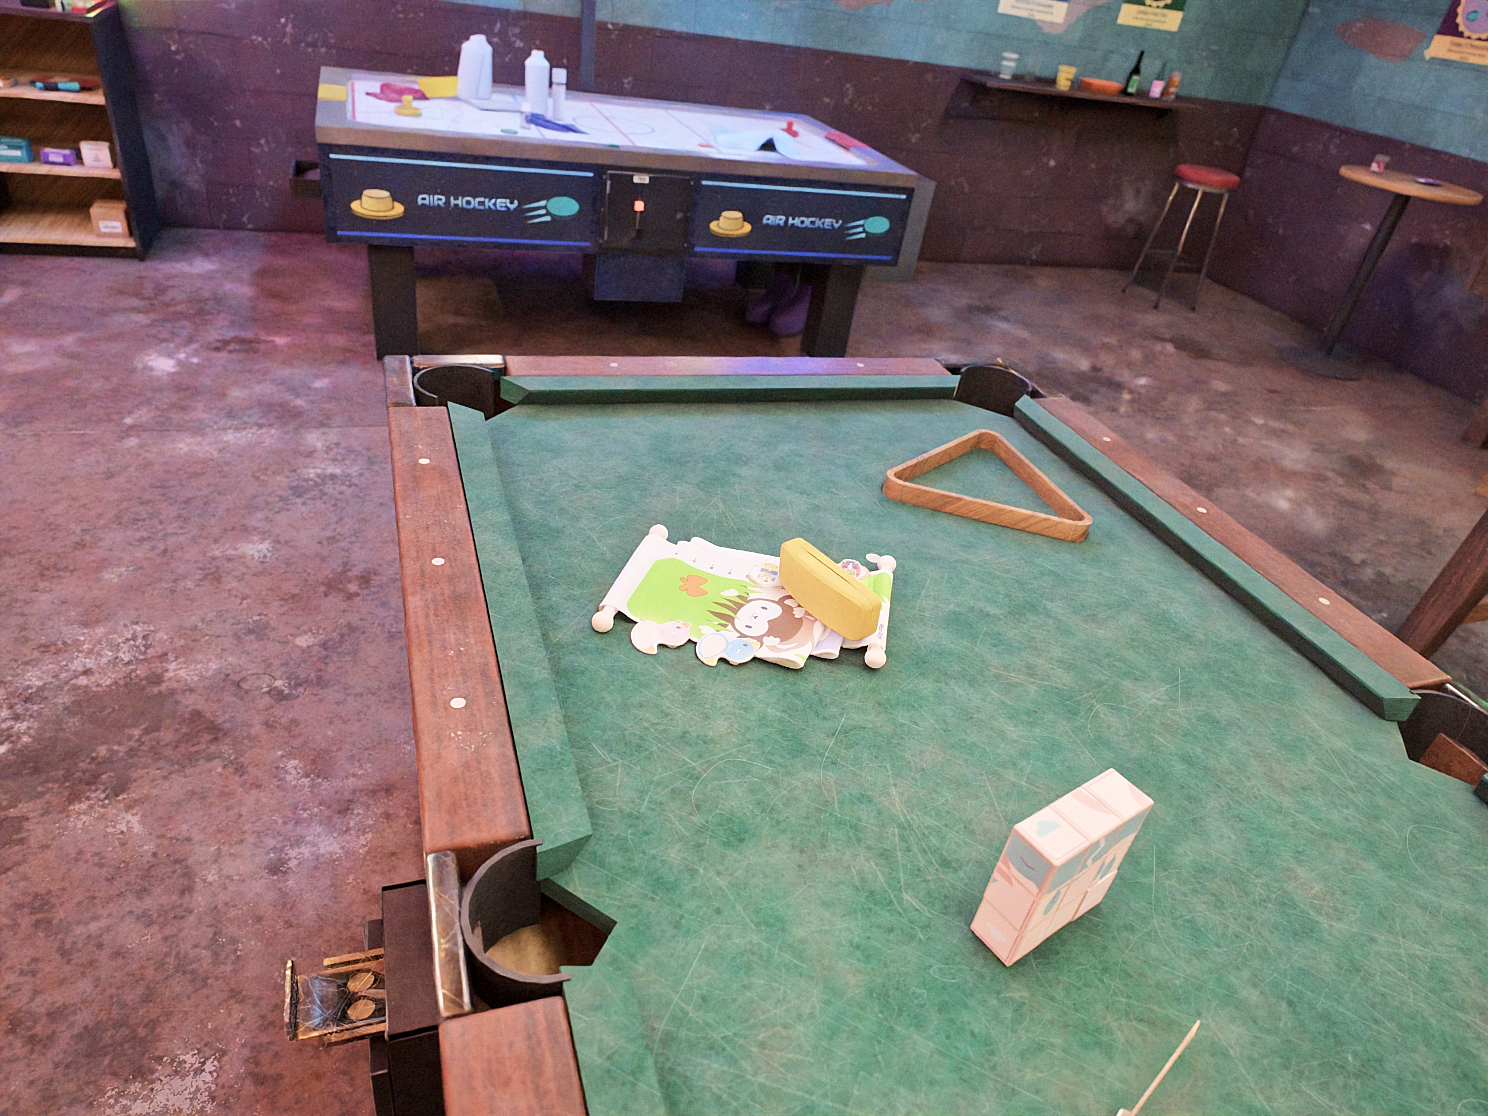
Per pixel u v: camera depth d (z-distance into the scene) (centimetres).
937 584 130.9
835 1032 74.5
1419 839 102.0
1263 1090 75.4
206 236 430.1
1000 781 100.4
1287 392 460.0
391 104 345.8
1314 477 376.6
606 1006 69.5
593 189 329.6
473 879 76.6
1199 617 133.2
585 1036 67.4
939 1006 77.6
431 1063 93.8
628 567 120.5
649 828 88.7
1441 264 496.9
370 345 355.5
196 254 409.3
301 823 174.2
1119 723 111.2
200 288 378.5
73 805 170.6
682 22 454.1
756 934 80.8
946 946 82.5
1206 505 154.4
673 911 81.6
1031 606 129.5
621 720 100.1
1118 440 172.1
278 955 152.6
